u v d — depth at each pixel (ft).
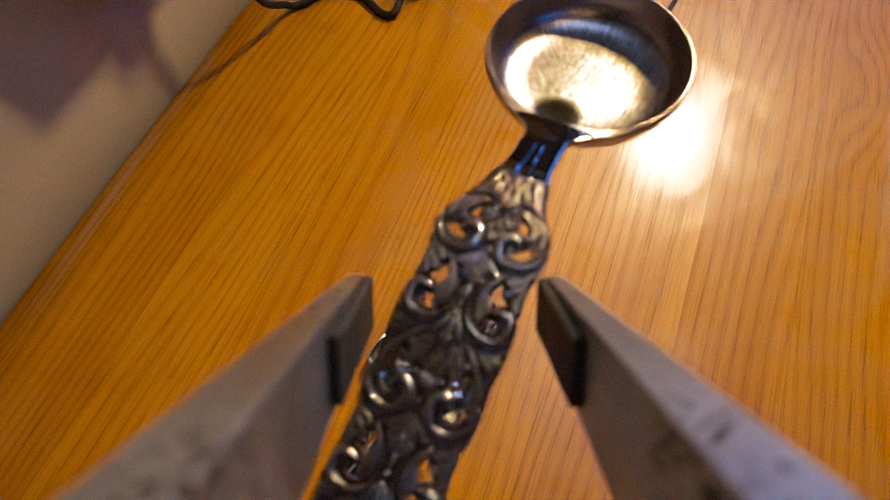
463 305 0.311
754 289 1.178
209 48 1.576
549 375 1.117
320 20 1.603
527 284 0.312
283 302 1.214
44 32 1.108
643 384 0.173
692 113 1.393
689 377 0.179
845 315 1.144
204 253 1.277
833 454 1.026
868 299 1.157
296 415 0.196
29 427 1.116
